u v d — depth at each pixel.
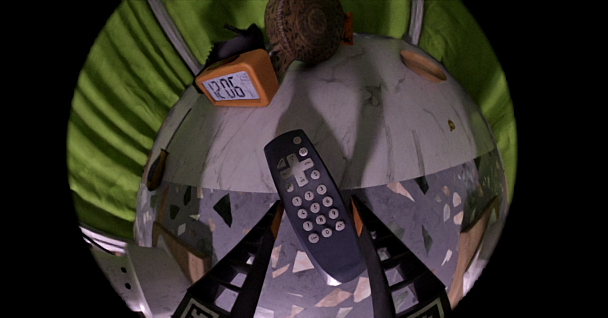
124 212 0.121
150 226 0.135
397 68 0.185
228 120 0.202
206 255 0.100
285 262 0.091
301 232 0.086
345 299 0.057
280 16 0.118
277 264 0.091
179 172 0.177
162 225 0.132
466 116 0.087
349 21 0.201
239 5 0.256
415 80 0.159
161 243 0.094
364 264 0.063
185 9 0.183
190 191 0.153
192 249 0.101
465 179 0.060
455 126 0.094
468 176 0.058
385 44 0.260
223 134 0.188
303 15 0.132
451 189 0.069
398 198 0.094
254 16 0.318
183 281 0.063
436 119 0.113
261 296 0.072
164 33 0.211
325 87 0.187
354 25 0.324
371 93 0.162
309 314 0.054
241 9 0.275
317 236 0.081
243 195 0.134
